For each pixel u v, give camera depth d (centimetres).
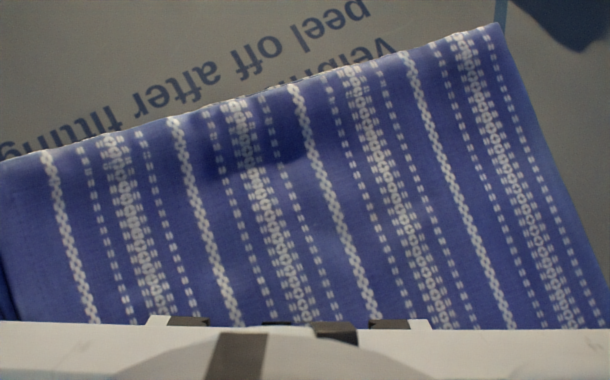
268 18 45.2
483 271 41.9
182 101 43.4
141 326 21.3
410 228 41.9
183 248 40.3
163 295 39.6
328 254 41.2
